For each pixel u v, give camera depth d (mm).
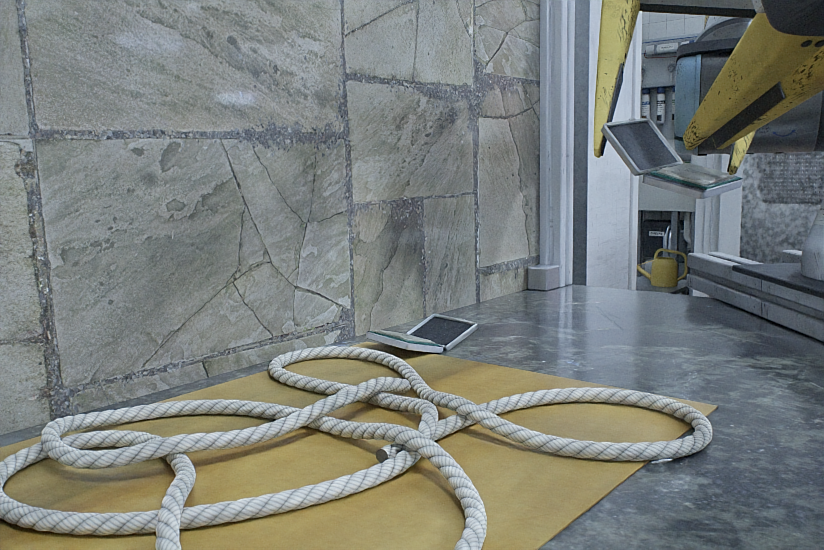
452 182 774
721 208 3451
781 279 653
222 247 563
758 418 449
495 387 518
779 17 310
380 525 327
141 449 379
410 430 385
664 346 621
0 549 314
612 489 357
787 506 338
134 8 495
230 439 399
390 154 698
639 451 384
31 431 457
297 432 441
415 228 734
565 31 866
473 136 795
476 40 786
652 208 3893
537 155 897
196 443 389
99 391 497
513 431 407
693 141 432
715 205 3510
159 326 528
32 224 456
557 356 598
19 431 457
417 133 725
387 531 321
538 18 875
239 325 581
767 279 676
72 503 355
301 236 622
